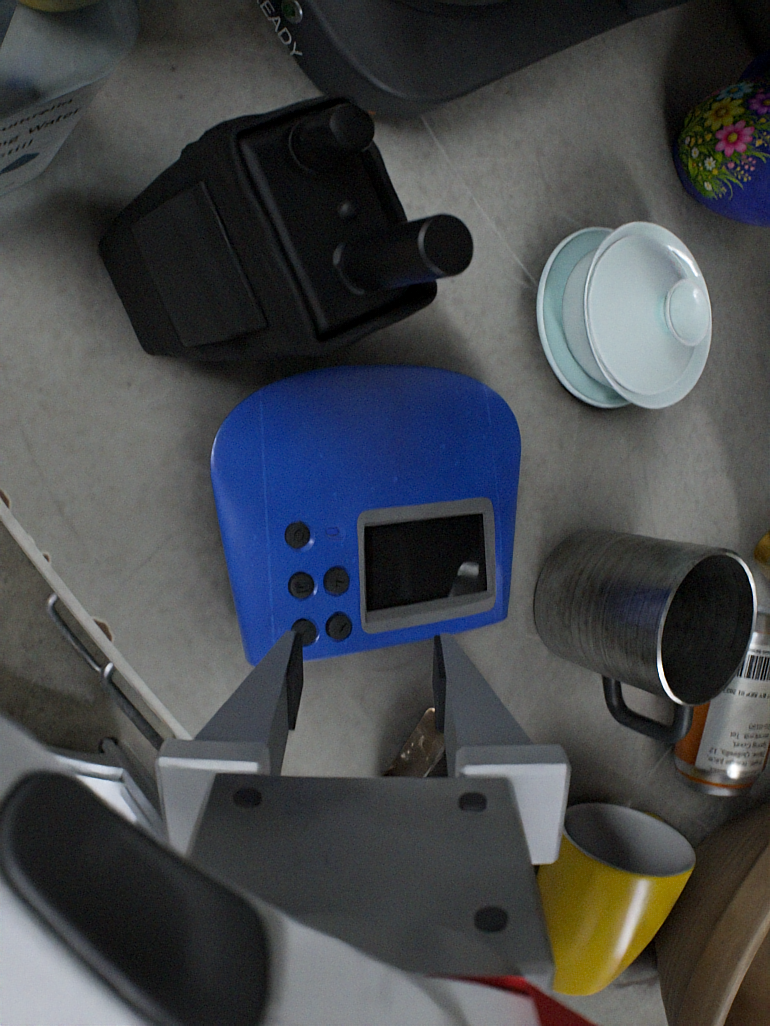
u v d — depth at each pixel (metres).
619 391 0.433
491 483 0.416
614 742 0.535
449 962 0.114
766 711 0.513
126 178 0.340
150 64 0.335
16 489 0.335
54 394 0.338
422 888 0.148
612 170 0.479
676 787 0.579
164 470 0.368
